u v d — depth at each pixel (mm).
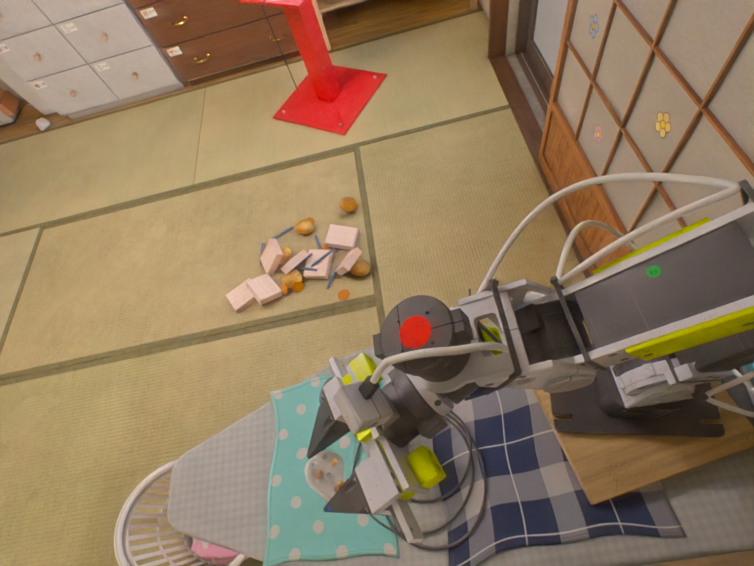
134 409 1635
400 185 1919
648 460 539
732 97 753
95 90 2556
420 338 304
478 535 550
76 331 1879
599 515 536
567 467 568
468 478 585
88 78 2487
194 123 2454
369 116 2186
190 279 1894
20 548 1463
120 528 1167
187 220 2079
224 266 1892
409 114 2134
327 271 1745
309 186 2028
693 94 836
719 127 787
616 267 317
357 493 368
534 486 565
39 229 2267
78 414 1673
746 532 501
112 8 2188
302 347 1622
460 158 1927
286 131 2258
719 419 545
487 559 538
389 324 322
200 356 1692
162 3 2200
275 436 667
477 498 572
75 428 1646
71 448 1608
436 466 374
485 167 1873
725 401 554
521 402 619
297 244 1871
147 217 2146
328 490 414
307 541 586
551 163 1700
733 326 266
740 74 726
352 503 370
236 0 2236
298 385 699
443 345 293
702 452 532
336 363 461
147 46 2383
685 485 535
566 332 335
